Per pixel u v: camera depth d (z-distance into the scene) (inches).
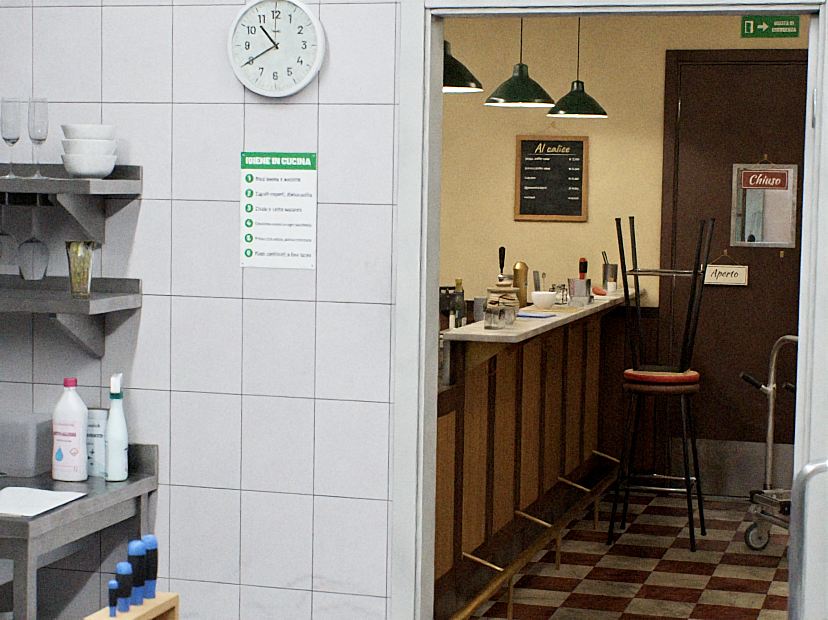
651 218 363.95
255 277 178.89
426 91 172.20
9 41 184.85
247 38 176.01
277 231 177.74
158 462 183.44
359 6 173.69
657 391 311.79
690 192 361.33
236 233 179.13
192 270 180.80
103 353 183.72
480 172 373.62
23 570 159.00
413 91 172.09
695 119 359.98
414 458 174.75
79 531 169.13
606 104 364.95
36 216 185.42
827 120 161.13
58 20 183.07
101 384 184.63
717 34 357.51
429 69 171.97
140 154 181.53
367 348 175.97
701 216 361.04
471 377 262.72
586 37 365.14
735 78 357.11
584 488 328.24
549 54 367.60
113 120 182.12
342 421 177.33
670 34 360.19
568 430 337.37
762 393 360.06
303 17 174.17
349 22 174.10
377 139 174.15
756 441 361.13
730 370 361.57
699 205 361.00
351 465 177.39
